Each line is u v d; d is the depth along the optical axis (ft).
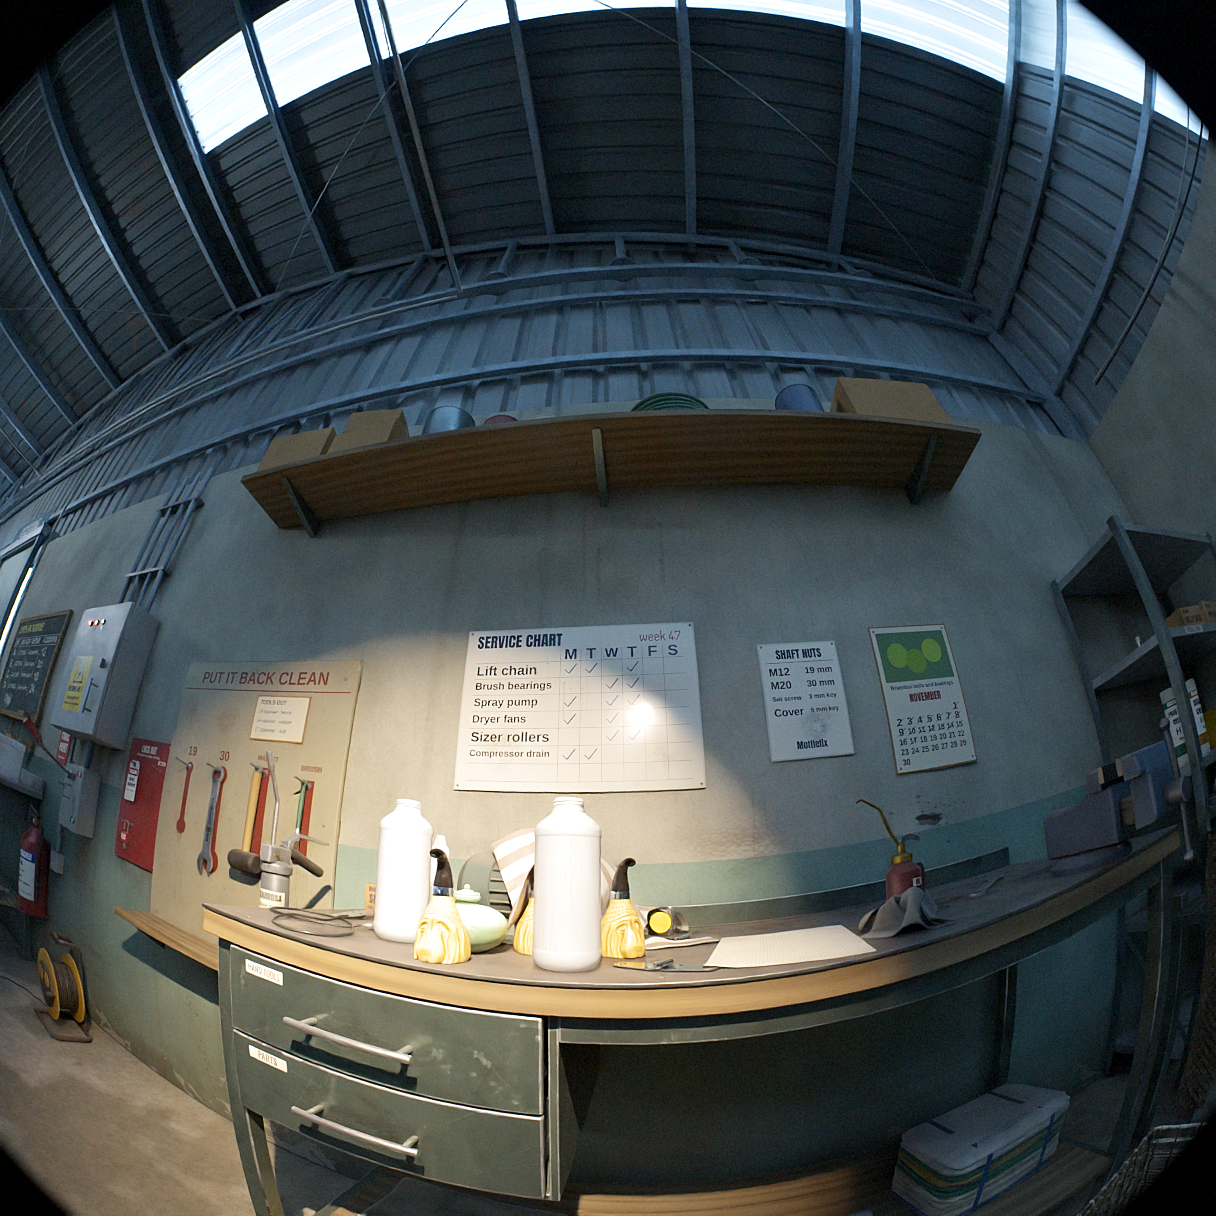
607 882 2.469
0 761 3.213
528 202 8.834
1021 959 1.238
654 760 3.758
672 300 8.011
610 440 4.494
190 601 5.155
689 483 4.984
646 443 4.519
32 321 6.795
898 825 3.277
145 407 8.882
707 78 5.343
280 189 7.964
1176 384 2.685
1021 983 2.343
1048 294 5.067
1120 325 3.594
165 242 8.044
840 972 1.376
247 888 3.336
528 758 3.860
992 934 1.299
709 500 4.922
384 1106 1.221
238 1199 1.074
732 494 4.935
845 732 3.673
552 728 3.959
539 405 6.579
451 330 8.115
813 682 3.904
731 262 8.749
